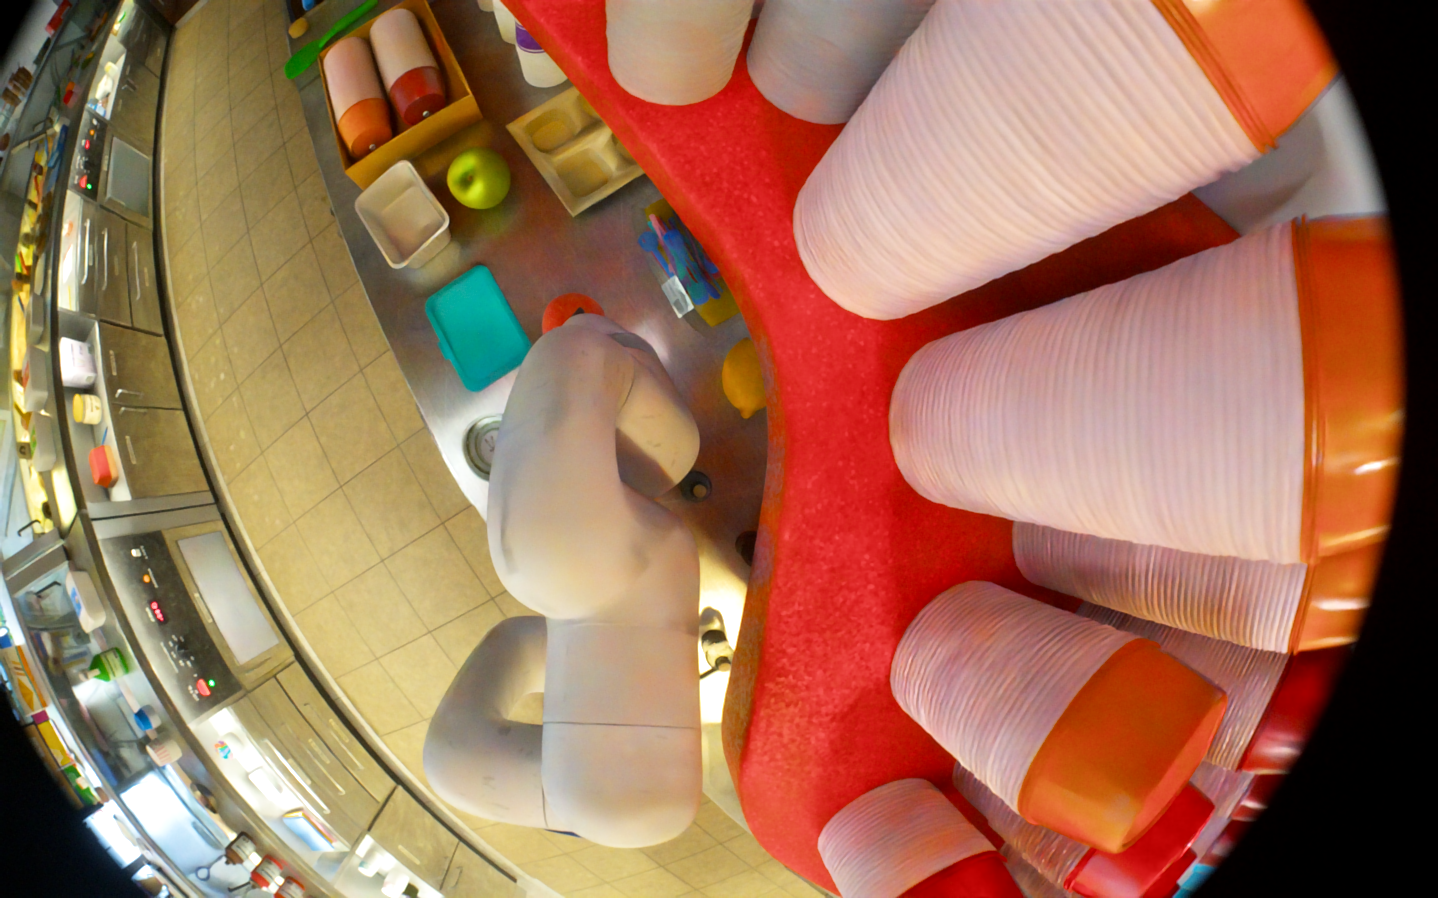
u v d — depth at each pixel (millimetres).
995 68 96
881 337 273
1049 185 107
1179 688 79
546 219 740
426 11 747
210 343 1556
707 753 676
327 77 654
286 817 776
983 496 193
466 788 213
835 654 254
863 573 260
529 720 1530
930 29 119
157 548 954
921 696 216
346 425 1587
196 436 1510
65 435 616
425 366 706
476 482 696
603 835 157
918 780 244
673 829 165
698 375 734
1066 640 154
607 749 179
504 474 247
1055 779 100
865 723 250
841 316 272
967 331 231
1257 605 67
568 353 284
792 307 271
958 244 161
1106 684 112
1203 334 74
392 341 705
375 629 1518
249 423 1547
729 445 727
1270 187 85
